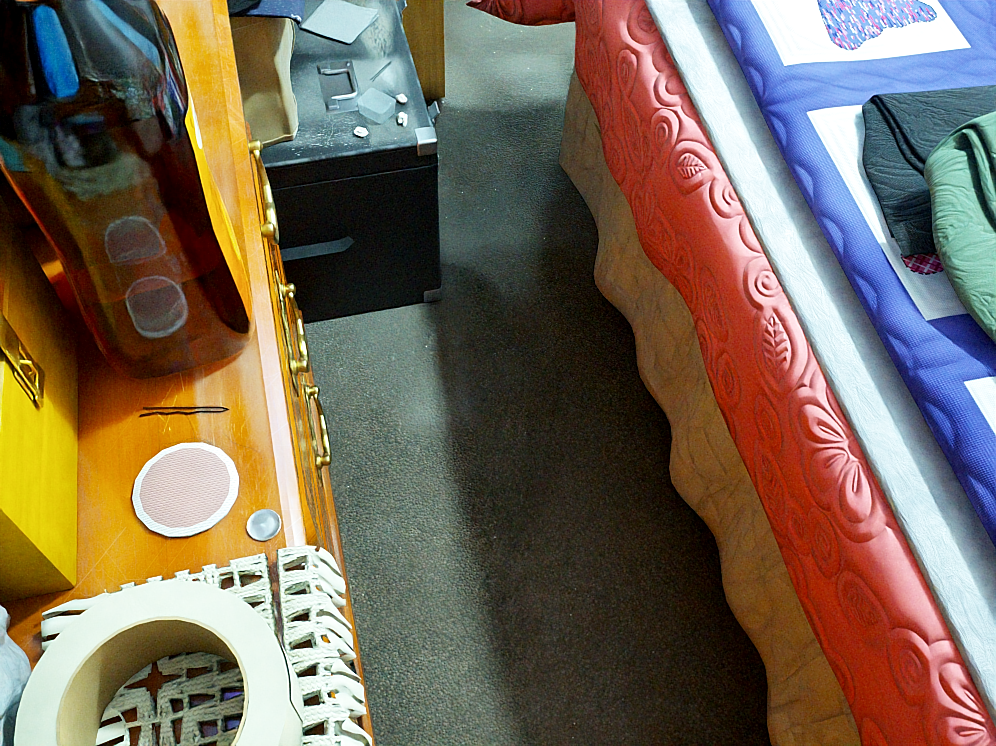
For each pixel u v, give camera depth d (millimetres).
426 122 1311
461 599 1315
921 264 847
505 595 1319
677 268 1101
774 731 1177
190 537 502
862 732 852
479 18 1989
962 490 772
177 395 548
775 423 902
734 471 1223
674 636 1294
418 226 1426
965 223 800
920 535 755
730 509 1267
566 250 1656
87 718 430
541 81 1889
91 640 419
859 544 786
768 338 885
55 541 466
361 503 1388
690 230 1022
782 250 911
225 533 504
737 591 1248
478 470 1422
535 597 1319
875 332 858
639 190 1165
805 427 842
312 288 1487
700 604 1320
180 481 515
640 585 1332
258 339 571
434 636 1286
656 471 1429
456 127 1813
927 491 773
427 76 1787
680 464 1340
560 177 1750
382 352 1532
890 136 914
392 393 1491
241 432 536
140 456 527
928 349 797
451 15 1992
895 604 752
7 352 437
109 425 537
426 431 1456
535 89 1876
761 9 1020
